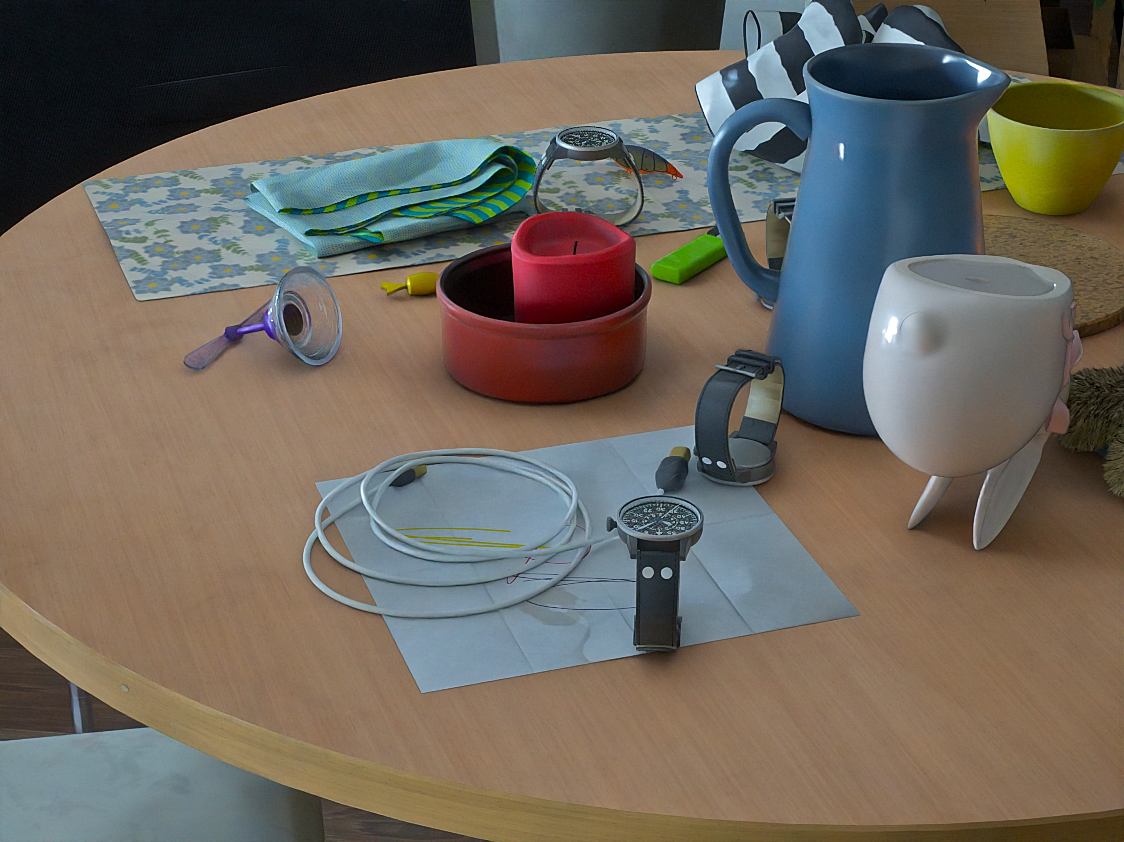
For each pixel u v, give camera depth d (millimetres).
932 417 1208
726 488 1346
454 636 1210
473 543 1291
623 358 1443
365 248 1639
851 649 1200
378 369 1479
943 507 1328
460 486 1347
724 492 1342
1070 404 1343
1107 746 1127
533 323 1454
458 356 1447
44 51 2045
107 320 1541
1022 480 1310
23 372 1474
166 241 1643
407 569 1267
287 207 1658
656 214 1694
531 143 1817
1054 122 1738
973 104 1339
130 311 1553
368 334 1523
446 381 1464
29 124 2047
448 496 1337
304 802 1550
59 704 2482
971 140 1361
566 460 1374
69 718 2459
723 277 1602
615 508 1325
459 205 1665
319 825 1544
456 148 1728
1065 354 1250
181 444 1392
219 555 1280
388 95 1915
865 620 1224
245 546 1289
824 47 1758
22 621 1242
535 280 1440
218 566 1270
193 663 1188
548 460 1374
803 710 1153
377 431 1406
